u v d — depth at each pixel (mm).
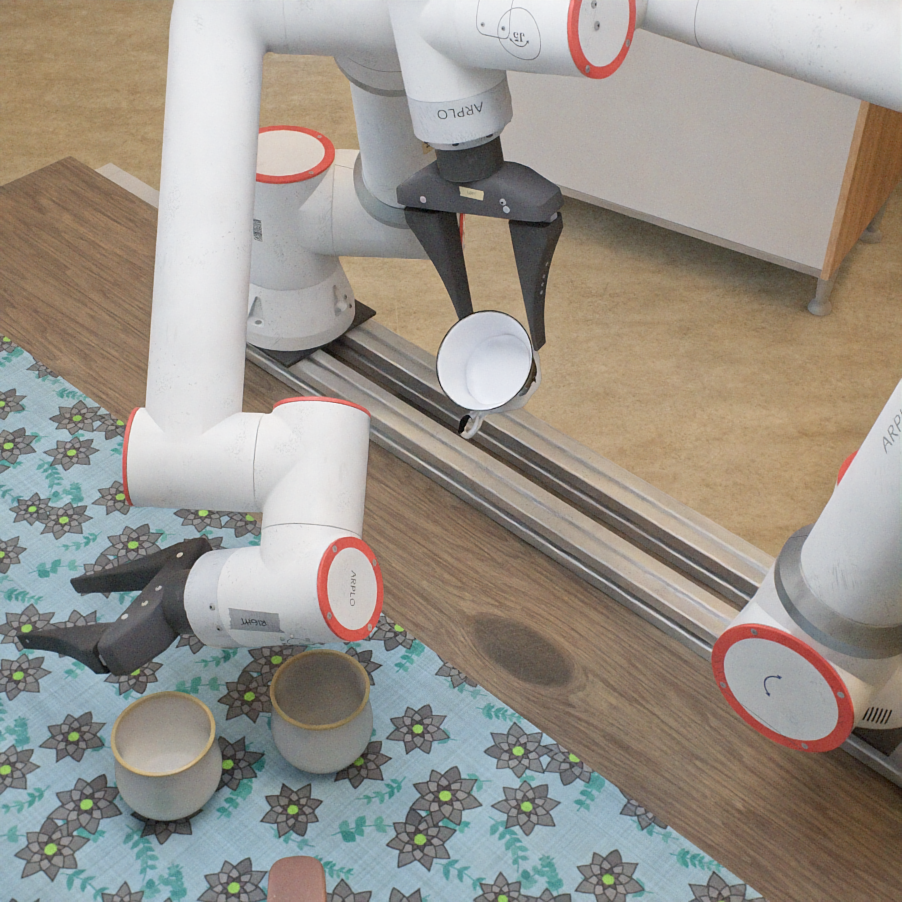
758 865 1213
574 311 3078
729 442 2769
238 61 1164
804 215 2903
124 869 1200
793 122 2803
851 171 2788
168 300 1144
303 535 1105
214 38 1157
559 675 1360
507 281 3158
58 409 1636
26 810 1241
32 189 1983
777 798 1262
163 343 1142
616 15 1021
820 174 2834
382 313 3063
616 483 1509
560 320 3054
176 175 1153
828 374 2929
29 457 1575
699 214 3033
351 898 1182
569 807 1250
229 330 1149
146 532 1492
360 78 1241
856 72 983
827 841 1231
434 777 1271
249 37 1170
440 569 1460
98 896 1181
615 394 2872
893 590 1008
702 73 2848
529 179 1146
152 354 1152
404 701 1333
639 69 2918
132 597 1424
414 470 1570
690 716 1327
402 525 1506
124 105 3712
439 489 1548
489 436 1589
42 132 3603
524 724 1315
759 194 2931
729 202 2978
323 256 1610
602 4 1005
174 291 1142
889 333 3035
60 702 1327
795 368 2943
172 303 1142
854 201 2897
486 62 1058
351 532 1123
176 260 1144
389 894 1185
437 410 1629
